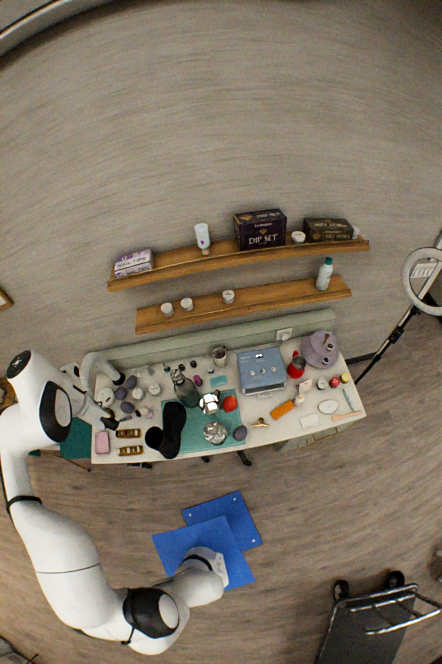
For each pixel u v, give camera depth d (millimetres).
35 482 1546
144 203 641
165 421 1039
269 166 595
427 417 1550
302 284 1001
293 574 1079
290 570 1102
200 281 955
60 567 167
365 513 1250
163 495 1513
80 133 407
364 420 1660
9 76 168
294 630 773
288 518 1339
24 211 531
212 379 1196
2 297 747
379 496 1298
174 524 1381
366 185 648
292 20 197
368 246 733
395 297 1238
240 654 670
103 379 1257
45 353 1157
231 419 1071
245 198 682
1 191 441
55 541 192
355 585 921
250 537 1282
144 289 937
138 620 167
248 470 1578
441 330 2007
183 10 170
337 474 1465
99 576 197
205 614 933
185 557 673
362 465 1465
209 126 475
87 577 180
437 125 384
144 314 995
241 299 983
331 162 583
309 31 221
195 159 553
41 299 848
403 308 1356
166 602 219
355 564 1030
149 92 365
